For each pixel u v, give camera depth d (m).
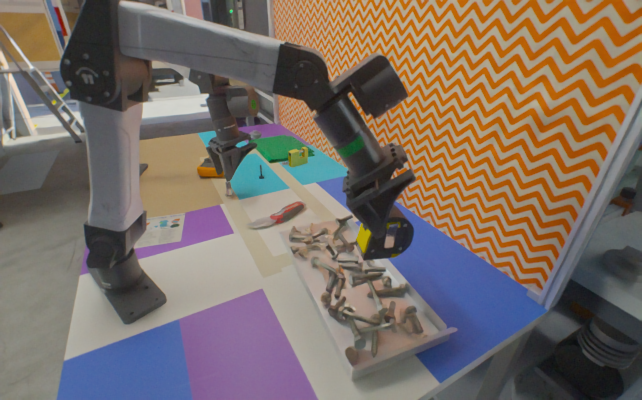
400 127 0.784
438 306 0.540
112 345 0.467
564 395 0.783
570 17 0.435
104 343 0.469
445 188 0.699
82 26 0.336
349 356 0.445
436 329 0.498
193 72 0.706
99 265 0.501
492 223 0.614
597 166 0.445
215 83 0.709
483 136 0.591
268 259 0.642
